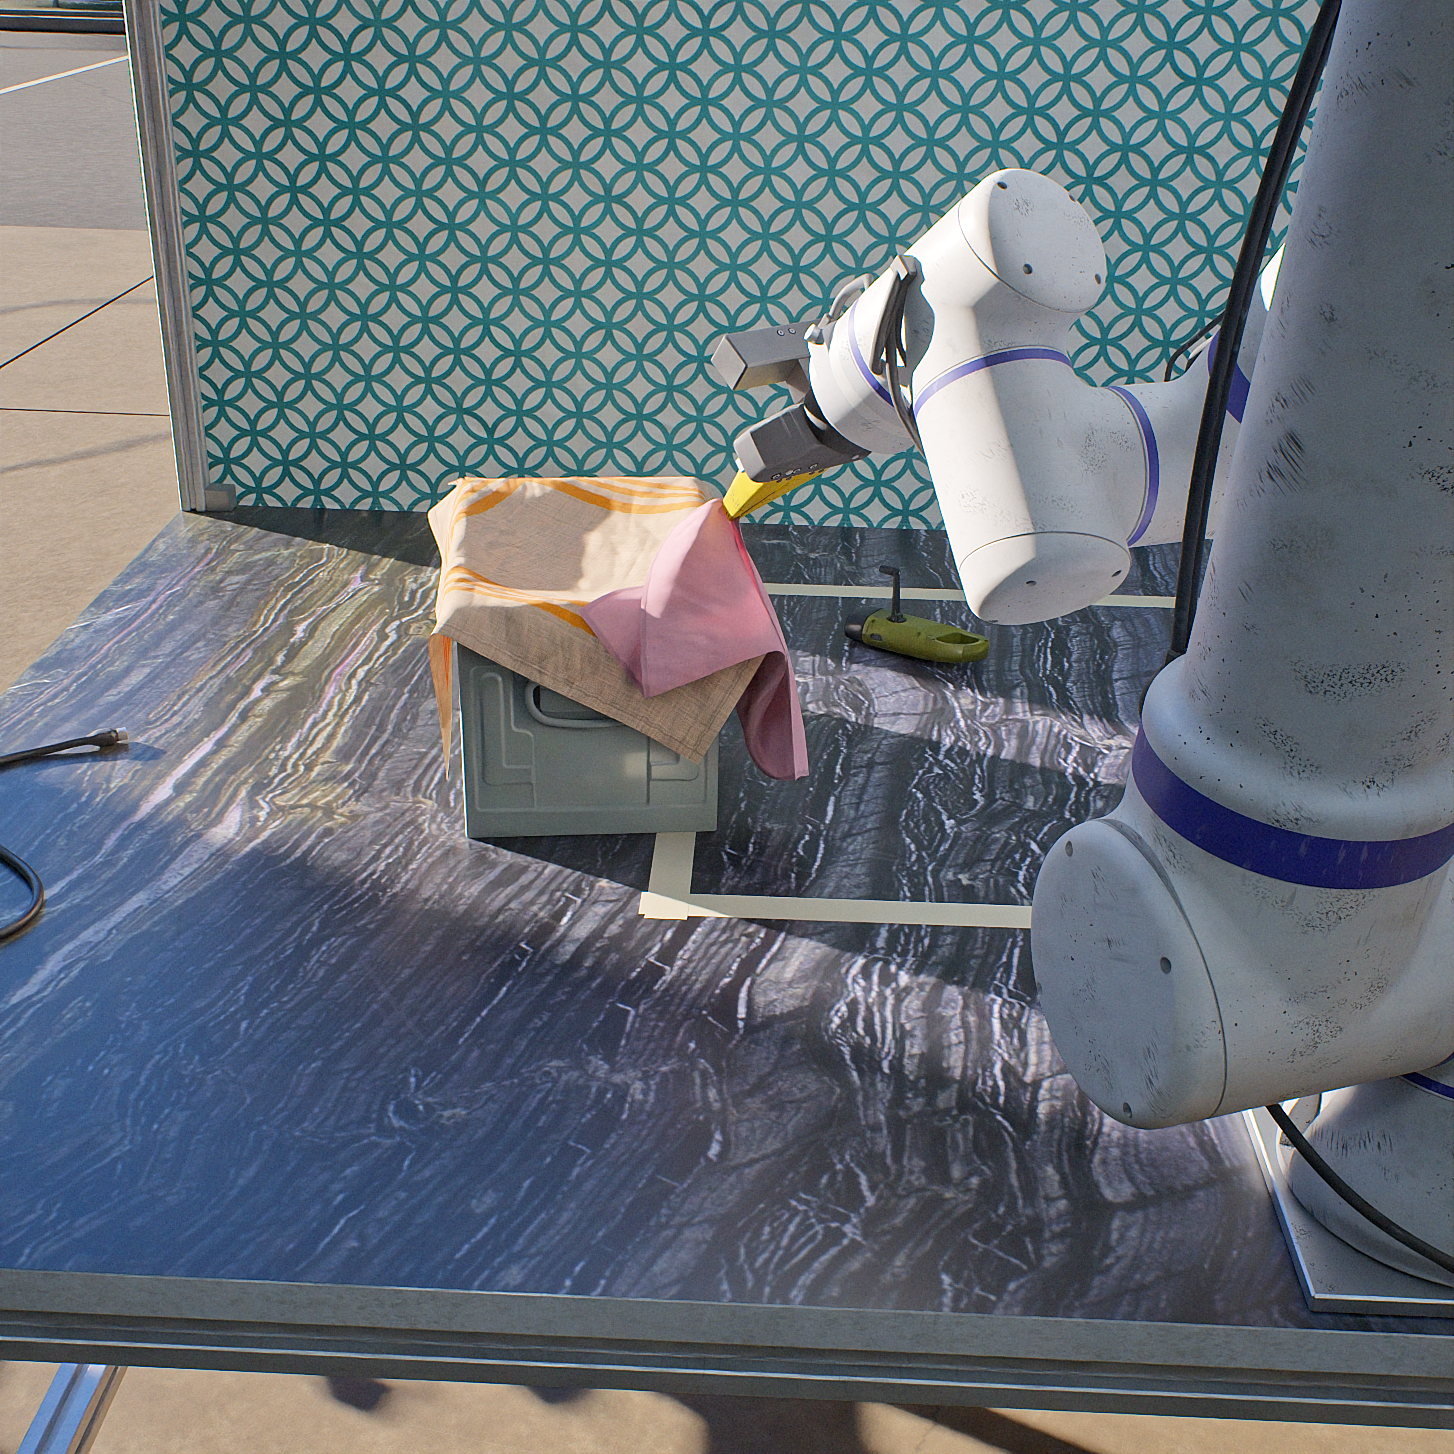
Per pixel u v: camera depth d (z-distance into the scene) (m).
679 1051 1.209
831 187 2.001
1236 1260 1.040
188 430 2.120
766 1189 1.086
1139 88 1.944
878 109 1.964
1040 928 0.972
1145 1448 2.087
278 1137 1.119
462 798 1.525
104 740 1.591
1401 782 0.815
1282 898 0.836
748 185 2.003
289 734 1.627
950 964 1.312
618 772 1.456
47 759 1.572
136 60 1.945
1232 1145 1.134
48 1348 1.050
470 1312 1.012
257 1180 1.083
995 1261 1.035
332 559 2.029
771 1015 1.250
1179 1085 0.868
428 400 2.123
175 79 1.980
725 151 1.989
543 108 1.977
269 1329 1.037
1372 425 0.730
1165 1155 1.123
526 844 1.457
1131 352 2.066
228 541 2.073
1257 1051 0.868
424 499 2.175
